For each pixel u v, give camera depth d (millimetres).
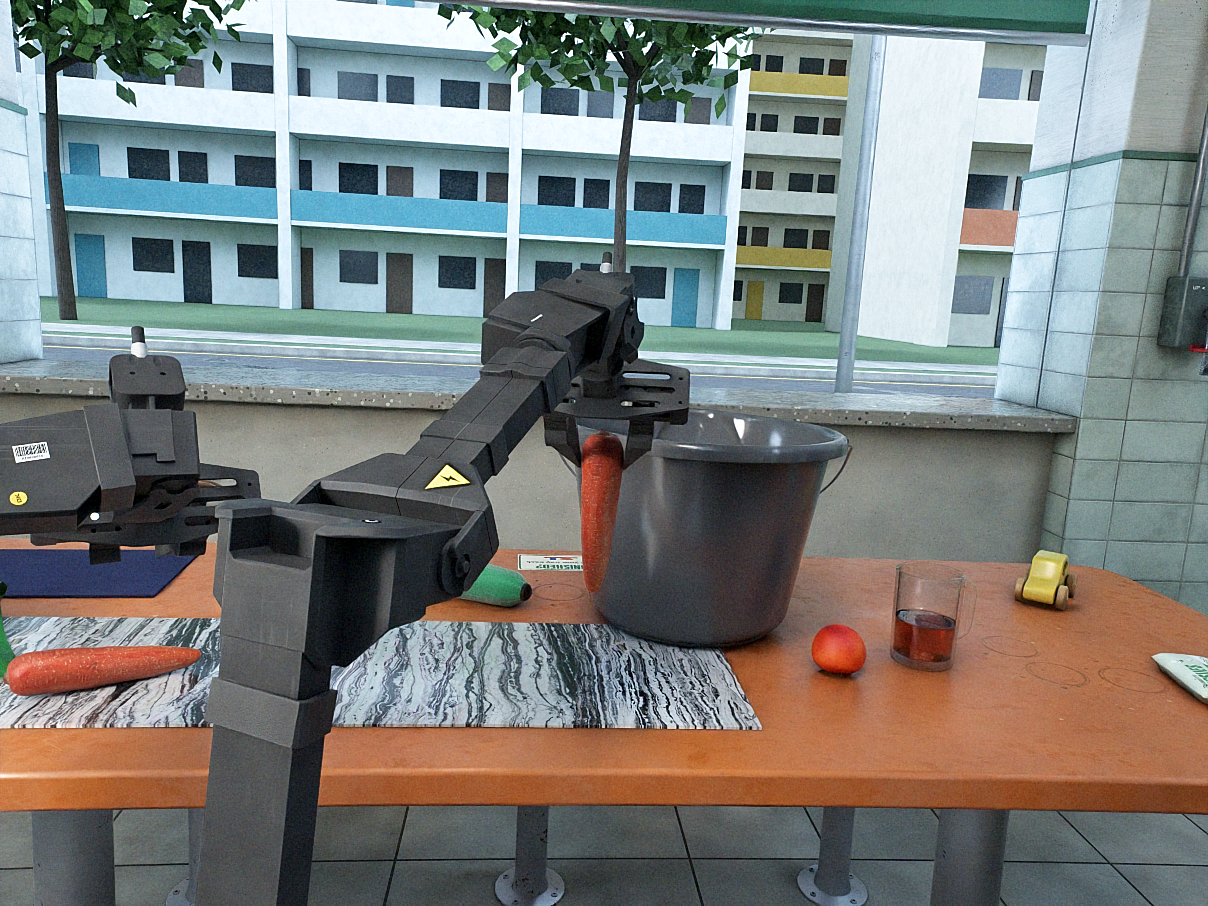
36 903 1058
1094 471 2208
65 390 2009
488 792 757
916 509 2295
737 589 992
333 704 378
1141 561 2259
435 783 752
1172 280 2113
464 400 530
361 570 373
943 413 2173
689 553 974
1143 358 2166
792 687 943
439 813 1986
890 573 1360
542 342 568
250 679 368
